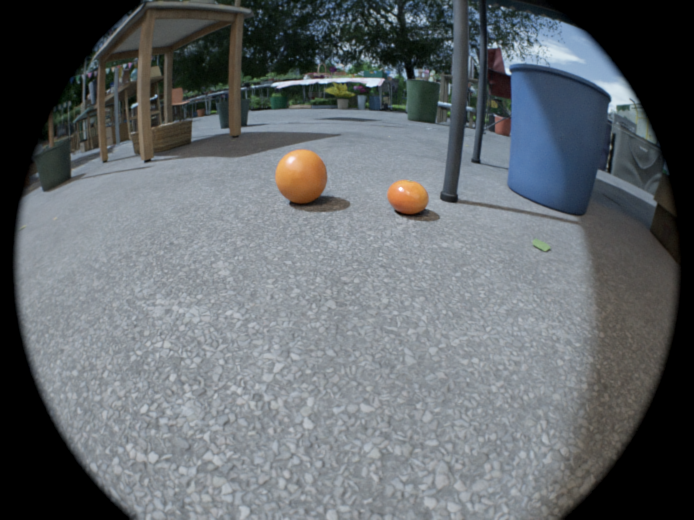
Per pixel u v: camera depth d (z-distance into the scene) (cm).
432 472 12.9
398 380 18.9
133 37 85.3
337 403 17.3
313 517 10.6
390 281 29.1
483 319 24.2
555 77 39.6
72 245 34.4
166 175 70.3
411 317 24.6
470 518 10.0
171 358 19.0
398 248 35.0
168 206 47.5
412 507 11.1
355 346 21.6
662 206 44.6
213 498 10.7
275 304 25.5
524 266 32.4
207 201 48.9
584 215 54.6
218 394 17.0
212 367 18.9
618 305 25.0
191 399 16.3
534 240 38.5
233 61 113.0
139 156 117.0
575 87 37.8
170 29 95.9
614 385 15.6
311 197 44.8
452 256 33.8
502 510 10.0
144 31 65.3
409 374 19.4
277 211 44.2
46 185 85.3
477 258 33.7
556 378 17.7
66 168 94.0
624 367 16.9
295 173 41.8
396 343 22.0
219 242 35.3
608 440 11.6
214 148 106.6
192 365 18.8
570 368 18.3
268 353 20.6
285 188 43.3
